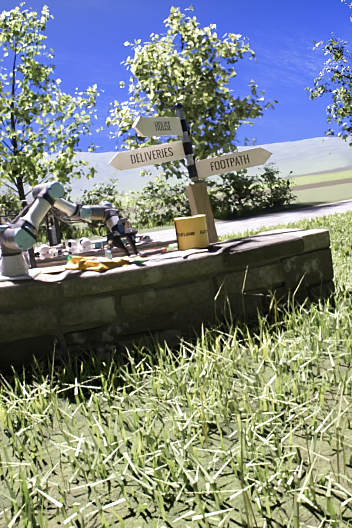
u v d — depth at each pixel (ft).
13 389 4.103
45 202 5.193
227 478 2.435
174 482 2.436
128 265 5.443
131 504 2.230
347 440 2.664
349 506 2.003
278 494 2.205
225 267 5.876
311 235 6.565
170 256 5.755
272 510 2.069
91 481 2.480
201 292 5.664
